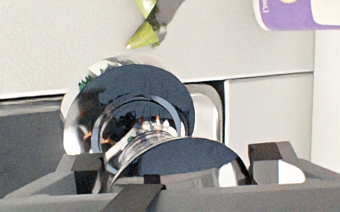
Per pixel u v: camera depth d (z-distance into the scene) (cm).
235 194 13.6
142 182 16.4
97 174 17.6
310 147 59.6
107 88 21.6
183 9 47.9
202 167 16.7
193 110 23.7
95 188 17.8
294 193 13.4
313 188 13.6
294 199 13.1
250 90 53.6
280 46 55.1
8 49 39.8
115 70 21.7
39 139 59.2
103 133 21.4
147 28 44.3
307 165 16.6
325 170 16.2
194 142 16.8
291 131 57.6
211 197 13.5
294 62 56.5
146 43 44.6
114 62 22.2
